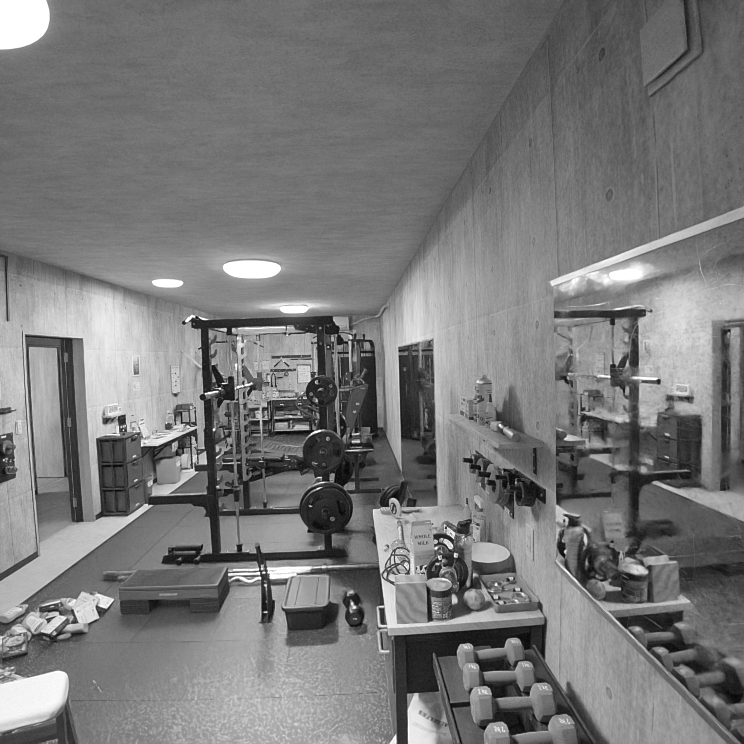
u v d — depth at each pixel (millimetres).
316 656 2518
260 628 2804
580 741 980
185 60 1416
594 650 1190
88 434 4760
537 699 1043
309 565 3688
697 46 740
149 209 2828
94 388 4924
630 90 957
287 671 2393
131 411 5762
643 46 858
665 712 890
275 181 2478
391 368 7629
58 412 6691
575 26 1170
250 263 4343
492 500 1878
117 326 5469
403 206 2975
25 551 3716
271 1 1187
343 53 1424
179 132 1884
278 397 10233
